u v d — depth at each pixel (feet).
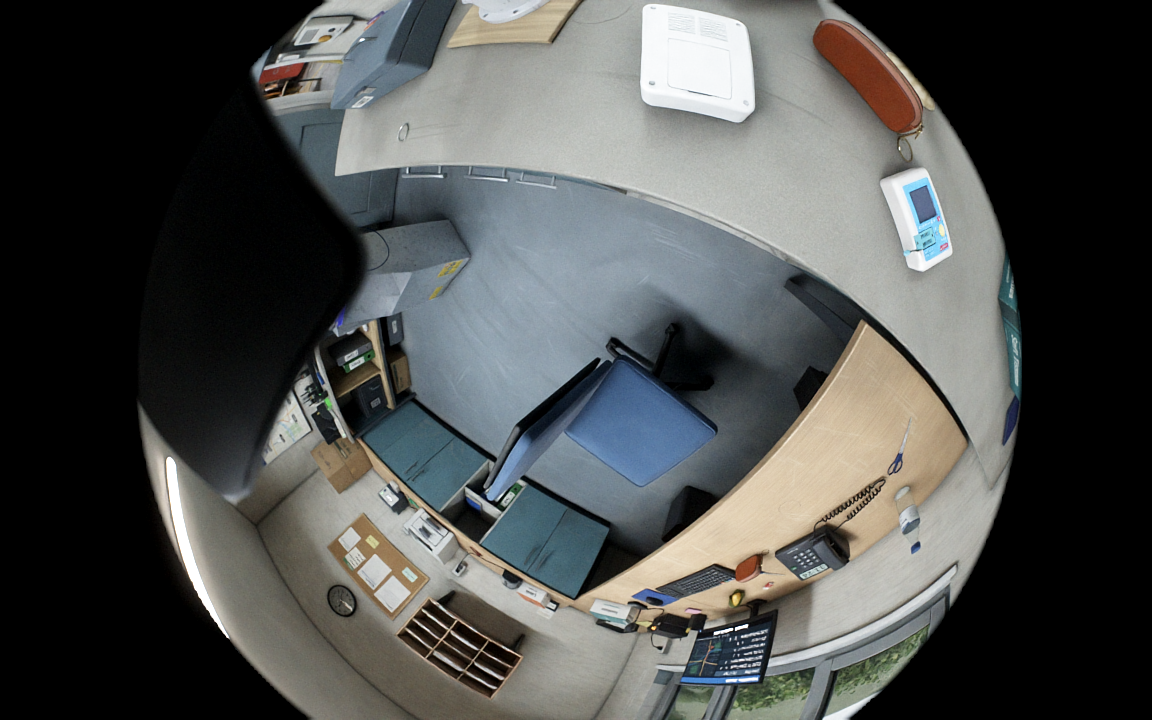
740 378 3.819
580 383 2.398
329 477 5.382
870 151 0.283
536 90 0.630
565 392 2.365
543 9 0.380
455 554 6.162
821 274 0.568
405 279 4.062
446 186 4.432
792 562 1.750
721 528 2.099
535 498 6.924
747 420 4.040
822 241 0.523
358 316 4.138
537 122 0.698
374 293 3.871
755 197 0.568
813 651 0.969
